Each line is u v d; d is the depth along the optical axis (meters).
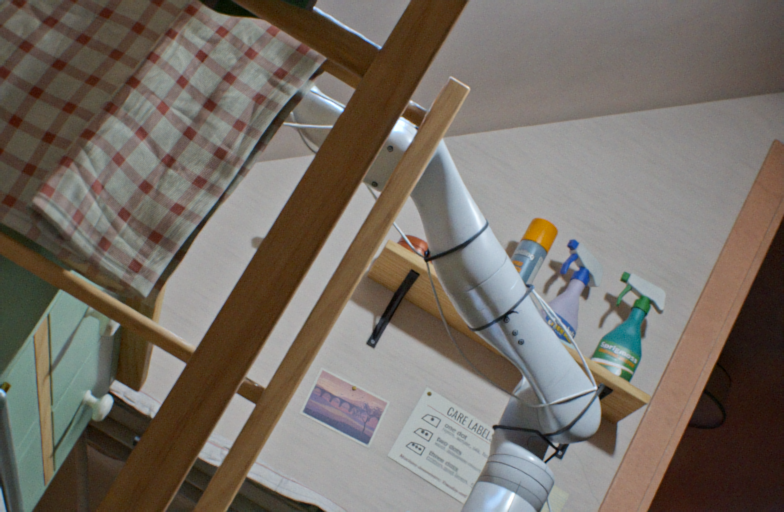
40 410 1.478
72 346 1.442
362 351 2.704
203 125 1.211
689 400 2.806
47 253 1.217
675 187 2.949
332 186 0.612
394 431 2.673
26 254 1.160
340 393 2.669
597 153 2.932
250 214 2.733
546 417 1.852
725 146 3.002
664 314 2.861
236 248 2.708
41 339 1.260
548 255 2.843
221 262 2.694
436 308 2.712
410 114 1.272
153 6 1.237
